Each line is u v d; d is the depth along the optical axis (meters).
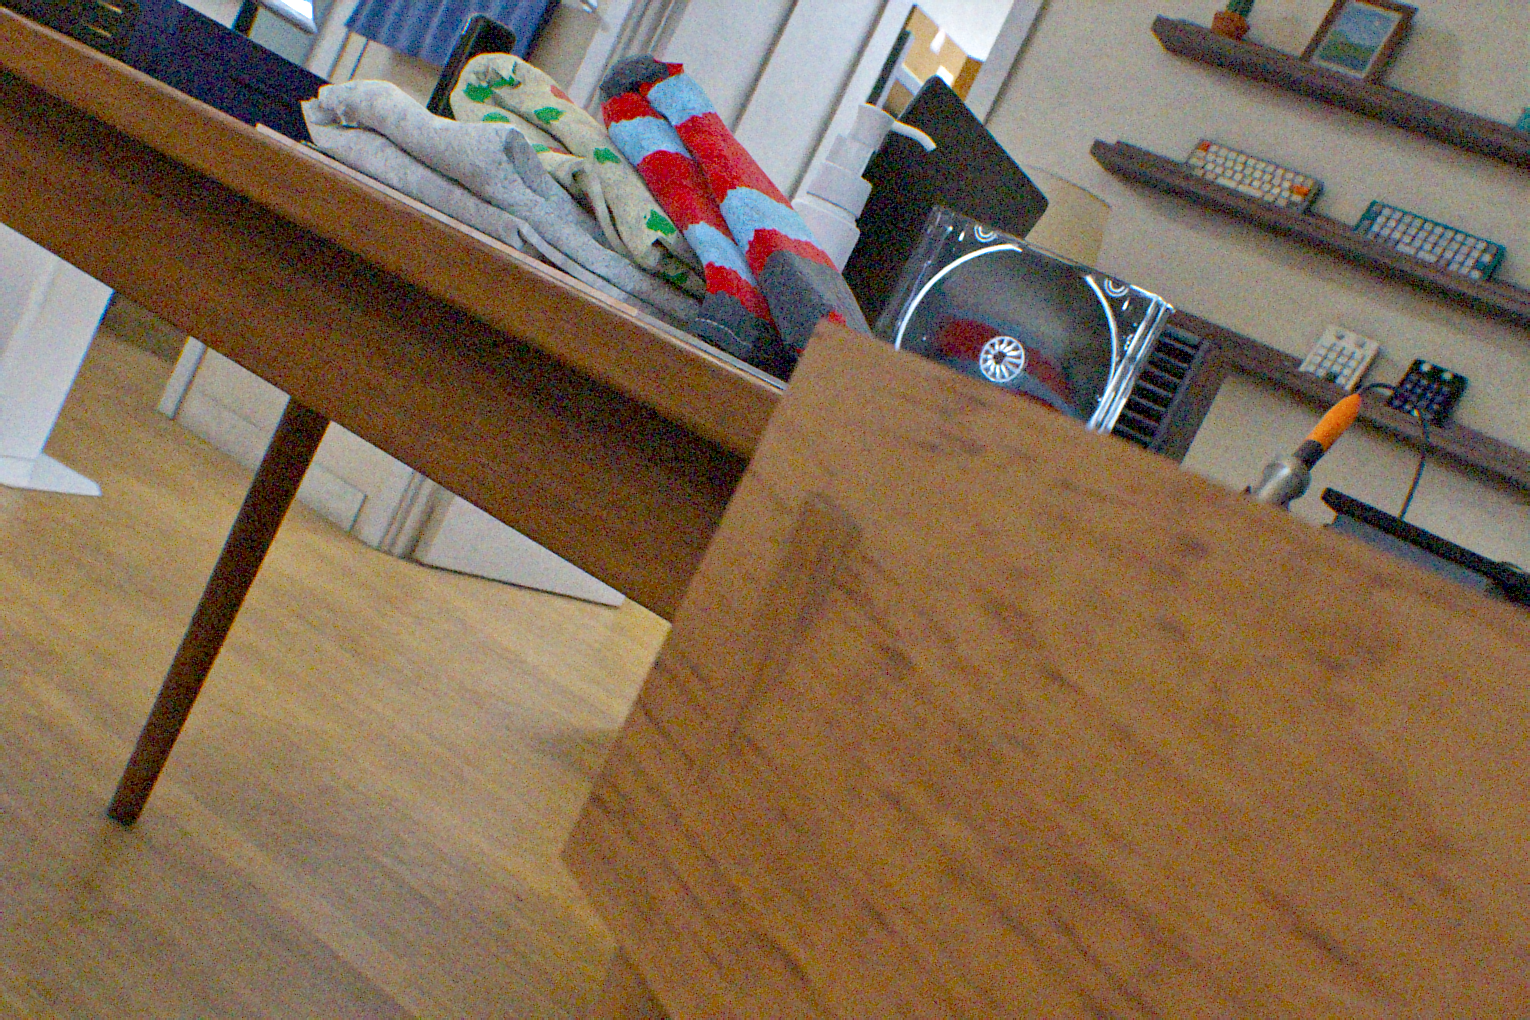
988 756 0.231
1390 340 3.208
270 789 2.352
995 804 0.227
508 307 0.712
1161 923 0.204
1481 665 0.187
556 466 0.769
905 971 0.230
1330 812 0.194
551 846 2.681
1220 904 0.200
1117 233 3.478
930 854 0.233
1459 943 0.181
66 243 0.935
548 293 0.704
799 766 0.258
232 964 1.818
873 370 0.280
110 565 3.015
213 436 4.509
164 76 0.971
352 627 3.391
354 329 0.834
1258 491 1.320
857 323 0.839
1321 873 0.193
